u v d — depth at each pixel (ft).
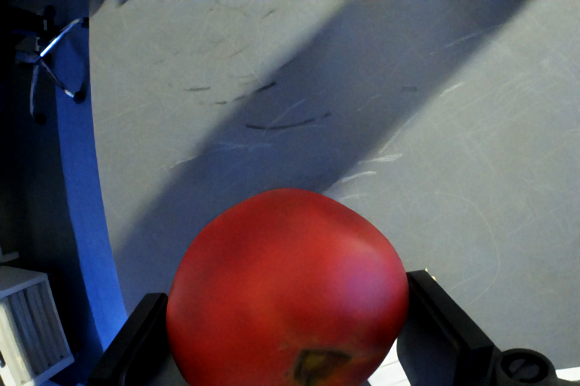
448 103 0.971
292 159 1.124
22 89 5.147
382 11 0.973
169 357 0.270
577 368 0.968
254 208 0.251
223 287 0.218
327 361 0.247
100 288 5.269
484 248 1.009
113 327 5.359
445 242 1.039
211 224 0.267
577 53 0.832
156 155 1.260
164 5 1.154
